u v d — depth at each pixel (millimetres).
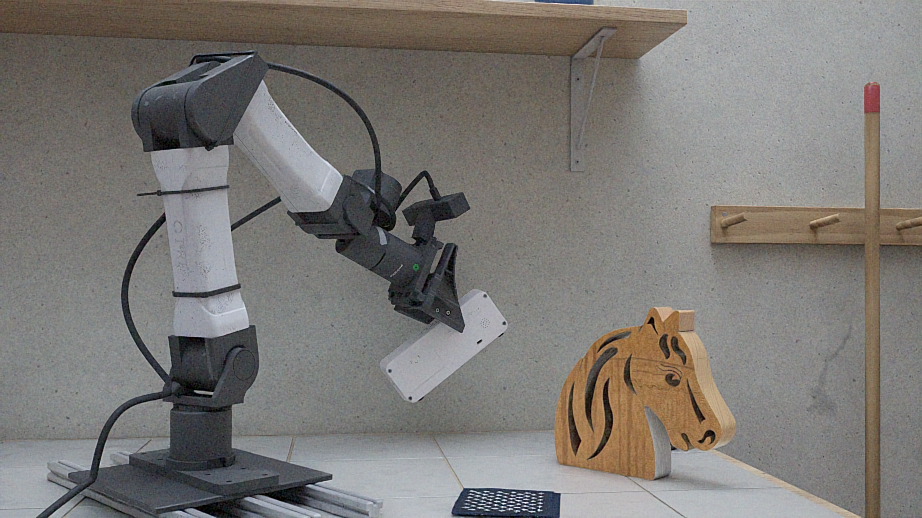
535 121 1374
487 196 1361
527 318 1367
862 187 1447
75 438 1273
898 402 1450
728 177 1416
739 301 1415
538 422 1367
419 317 1234
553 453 1172
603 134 1388
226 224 925
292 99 1323
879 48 1455
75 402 1274
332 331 1326
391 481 1006
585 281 1381
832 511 889
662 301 1397
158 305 1292
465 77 1360
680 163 1405
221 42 1310
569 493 959
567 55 1373
